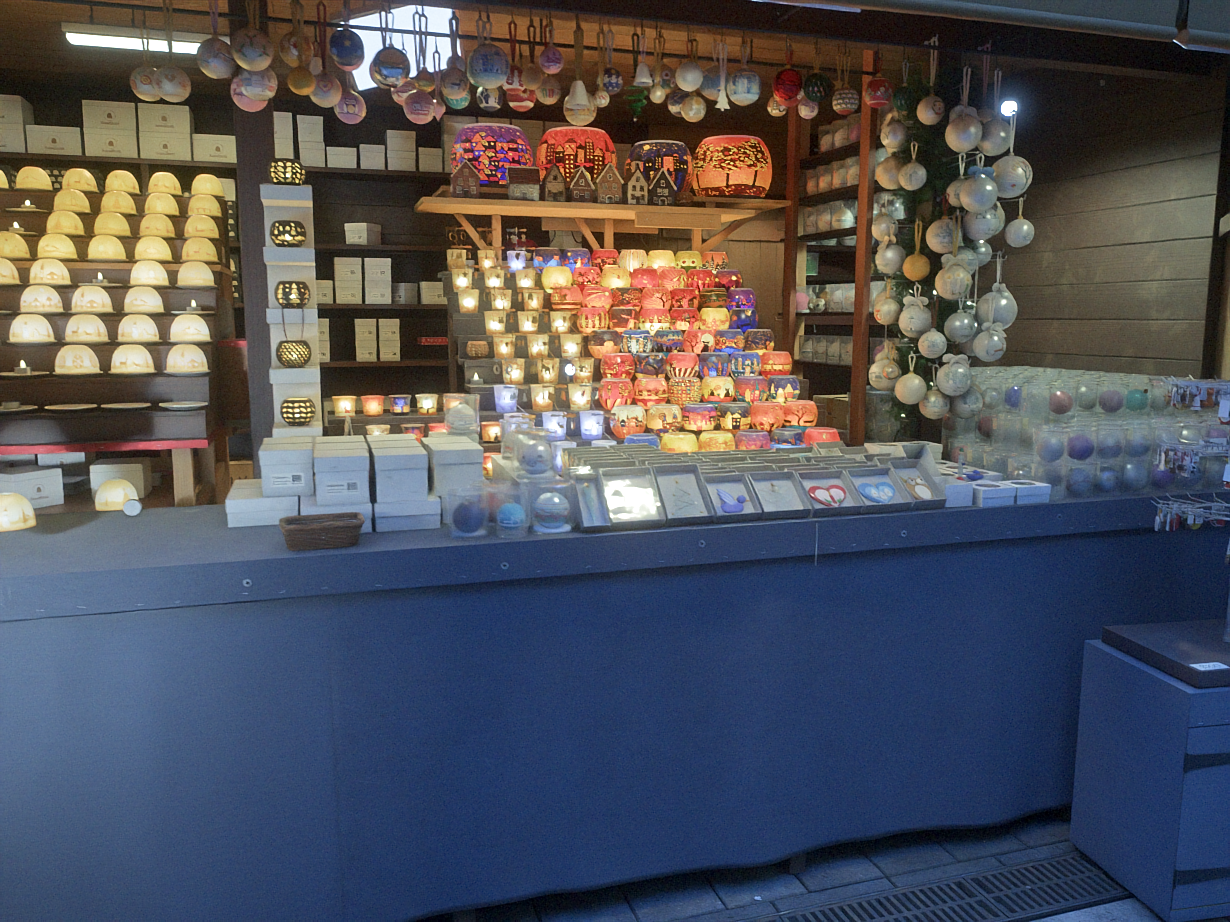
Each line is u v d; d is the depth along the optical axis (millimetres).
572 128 3432
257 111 2594
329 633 1886
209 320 2744
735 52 3602
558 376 3067
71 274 2829
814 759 2276
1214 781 2084
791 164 3821
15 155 3906
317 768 1919
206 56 2198
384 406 4503
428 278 4717
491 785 2028
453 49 2223
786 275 3901
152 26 3293
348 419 2579
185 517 2187
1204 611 2595
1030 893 2259
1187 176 3170
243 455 4570
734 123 4924
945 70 2772
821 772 2290
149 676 1789
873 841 2483
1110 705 2286
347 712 1916
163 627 1789
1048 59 2884
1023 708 2448
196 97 4297
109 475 2595
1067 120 3660
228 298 3217
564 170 3426
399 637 1928
